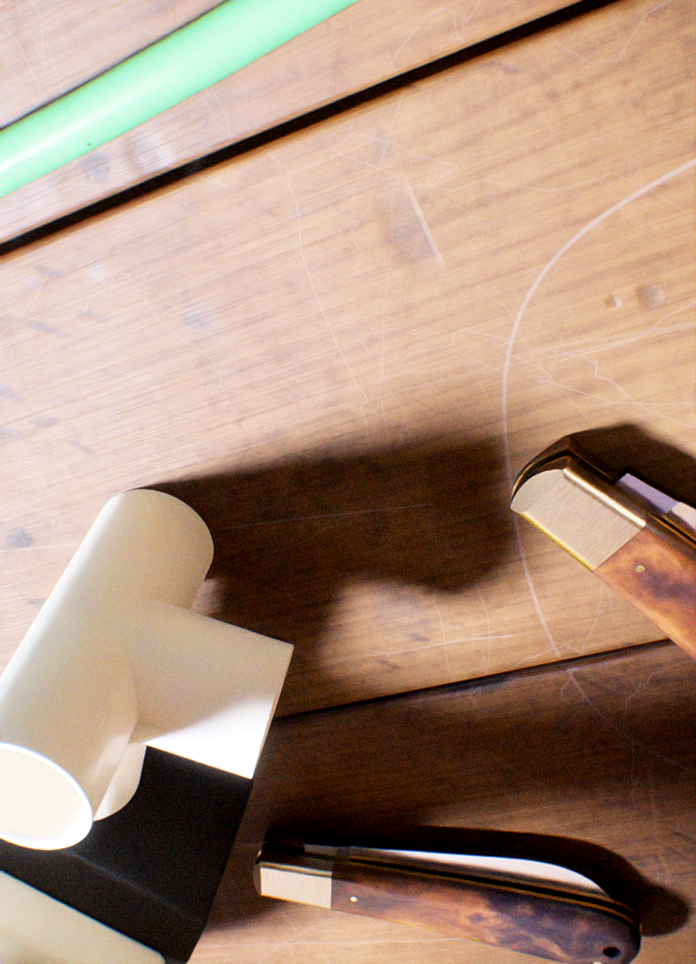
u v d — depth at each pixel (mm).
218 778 311
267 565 282
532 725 296
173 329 250
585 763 300
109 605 244
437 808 320
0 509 289
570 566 265
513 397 244
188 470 271
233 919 368
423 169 220
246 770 243
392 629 286
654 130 208
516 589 272
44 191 238
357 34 209
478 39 206
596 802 307
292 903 357
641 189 214
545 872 315
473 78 209
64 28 218
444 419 250
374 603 283
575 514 240
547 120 210
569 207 219
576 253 223
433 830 326
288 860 327
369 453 258
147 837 288
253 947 375
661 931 332
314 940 366
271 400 256
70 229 243
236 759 241
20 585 302
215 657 240
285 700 307
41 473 280
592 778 302
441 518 265
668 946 335
